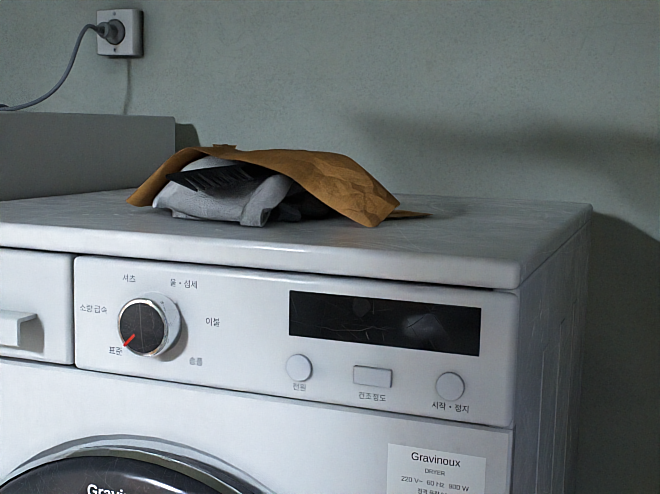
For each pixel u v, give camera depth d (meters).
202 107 1.425
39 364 0.805
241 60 1.392
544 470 0.864
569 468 1.108
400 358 0.676
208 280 0.726
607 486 1.269
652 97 1.189
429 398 0.671
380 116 1.324
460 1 1.263
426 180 1.310
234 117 1.408
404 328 0.671
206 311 0.730
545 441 0.856
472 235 0.782
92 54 1.486
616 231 1.225
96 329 0.770
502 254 0.668
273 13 1.364
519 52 1.243
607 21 1.198
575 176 1.235
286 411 0.719
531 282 0.699
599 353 1.251
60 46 1.506
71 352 0.786
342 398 0.696
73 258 0.780
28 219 0.827
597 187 1.227
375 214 0.827
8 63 1.547
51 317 0.786
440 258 0.659
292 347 0.706
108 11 1.430
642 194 1.207
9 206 0.943
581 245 1.056
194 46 1.418
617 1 1.191
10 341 0.772
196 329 0.735
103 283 0.762
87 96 1.498
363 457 0.700
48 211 0.902
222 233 0.756
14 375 0.813
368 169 1.340
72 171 1.160
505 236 0.780
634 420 1.245
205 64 1.415
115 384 0.775
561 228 0.873
